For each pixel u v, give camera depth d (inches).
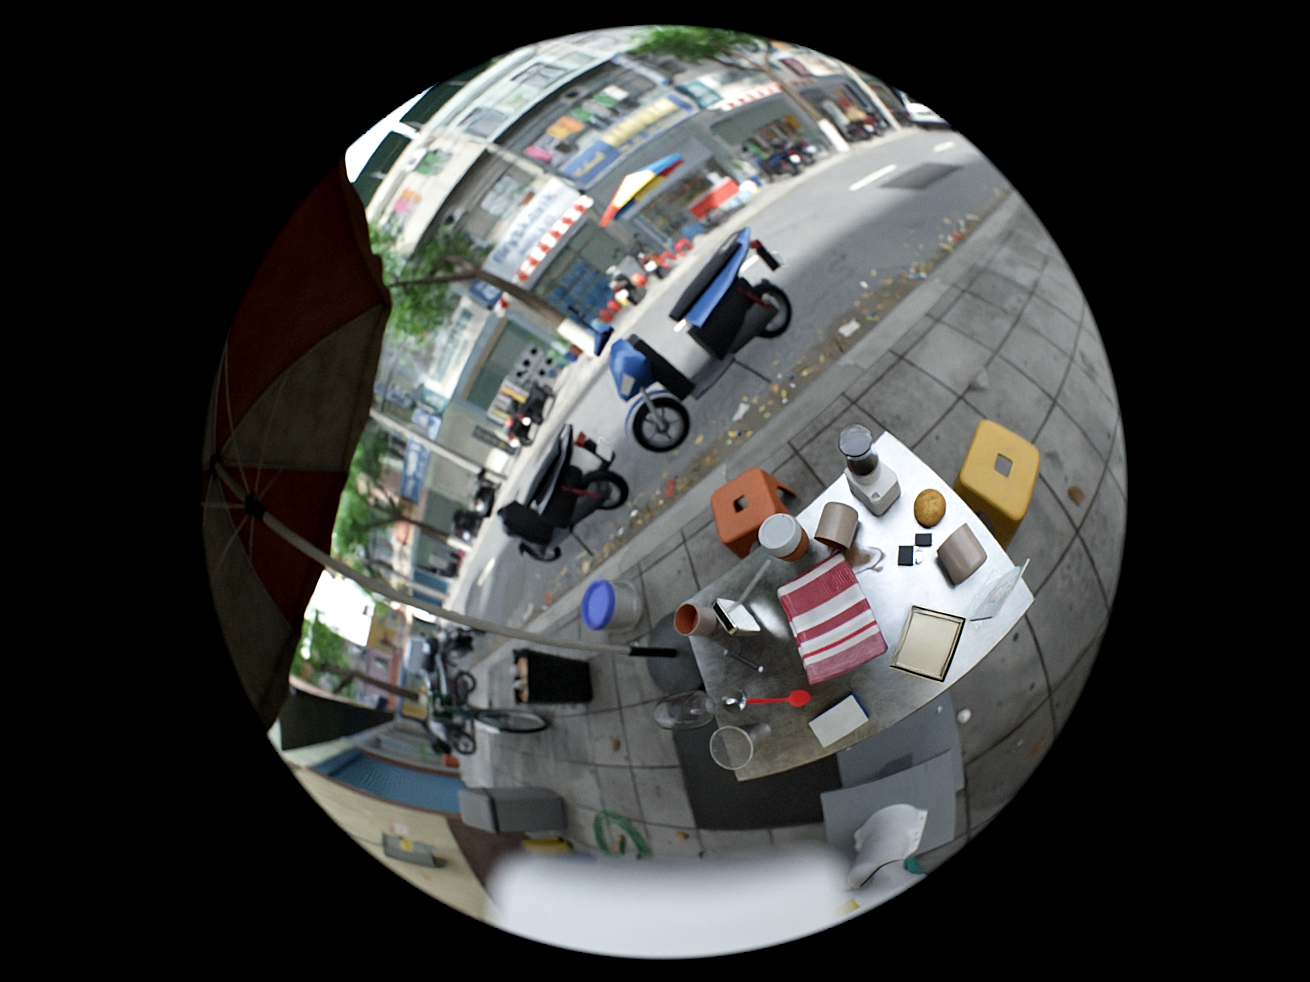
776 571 24.01
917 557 14.86
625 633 65.59
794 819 19.51
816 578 20.48
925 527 15.37
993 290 19.40
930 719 16.37
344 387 26.43
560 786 53.53
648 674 54.78
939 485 15.30
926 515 14.77
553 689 56.74
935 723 15.44
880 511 18.07
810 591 20.41
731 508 42.24
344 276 11.46
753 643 22.38
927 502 14.86
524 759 72.06
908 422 35.71
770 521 21.71
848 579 18.39
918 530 15.76
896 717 10.81
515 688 54.96
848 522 18.46
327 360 19.34
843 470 43.12
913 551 15.23
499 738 93.68
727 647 23.99
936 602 12.68
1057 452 10.95
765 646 21.45
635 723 50.23
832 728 13.12
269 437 11.01
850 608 17.38
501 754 86.52
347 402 29.00
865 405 43.36
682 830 27.96
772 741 16.31
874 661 14.38
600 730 55.70
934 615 11.29
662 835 28.94
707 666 24.43
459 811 55.16
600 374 208.89
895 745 17.84
